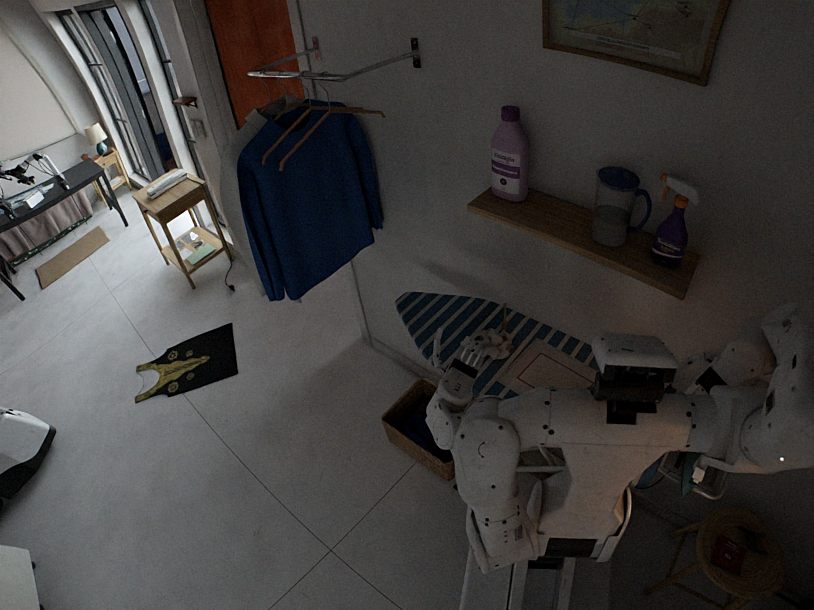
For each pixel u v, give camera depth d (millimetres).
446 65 1172
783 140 703
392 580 1697
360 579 1706
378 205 1802
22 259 3943
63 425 2339
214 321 2904
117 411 2407
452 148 1366
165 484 2052
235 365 2606
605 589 1256
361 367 2530
